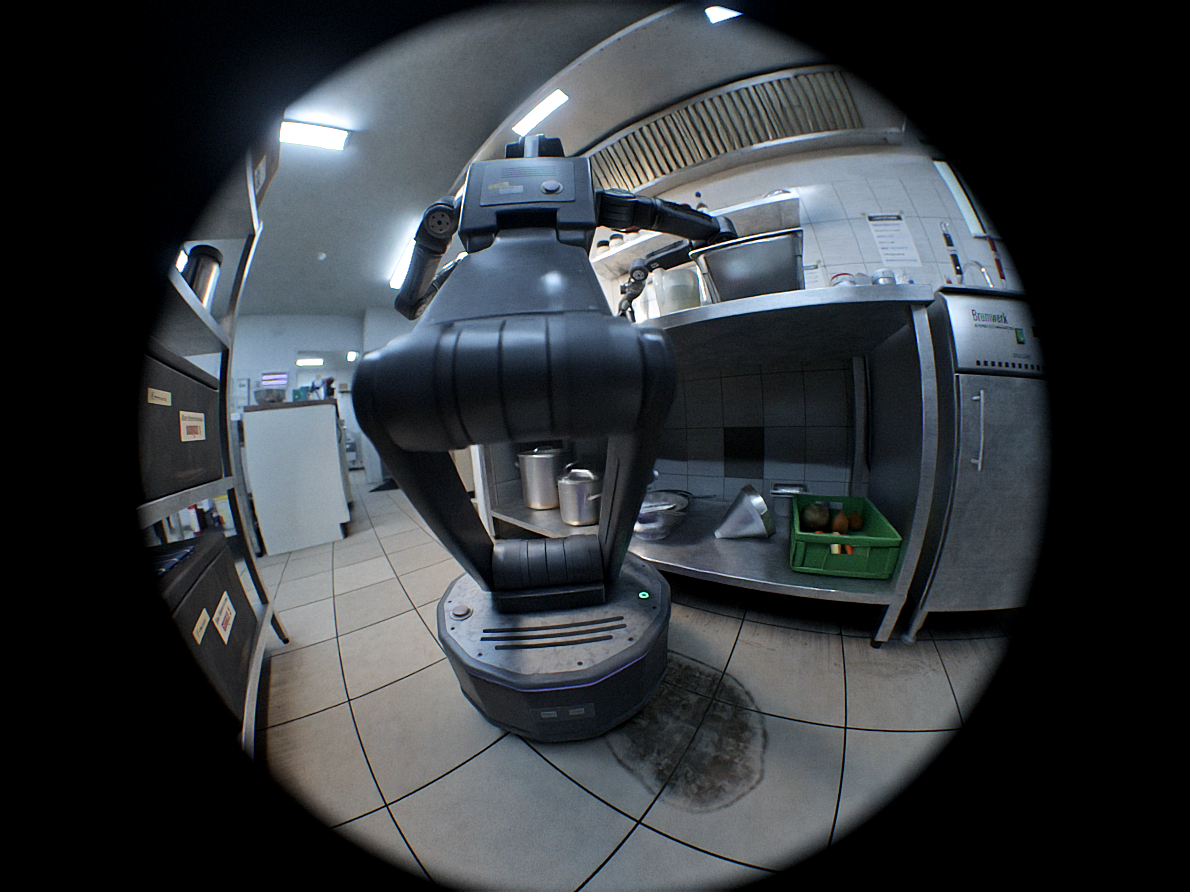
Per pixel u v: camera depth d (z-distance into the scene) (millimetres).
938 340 268
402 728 303
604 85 604
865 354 691
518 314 230
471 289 261
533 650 356
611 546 417
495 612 452
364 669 430
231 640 152
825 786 126
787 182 750
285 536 952
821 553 519
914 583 340
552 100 678
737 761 246
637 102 711
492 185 375
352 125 466
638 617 429
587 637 387
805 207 745
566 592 467
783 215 748
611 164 1112
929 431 294
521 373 188
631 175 1125
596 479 1078
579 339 192
